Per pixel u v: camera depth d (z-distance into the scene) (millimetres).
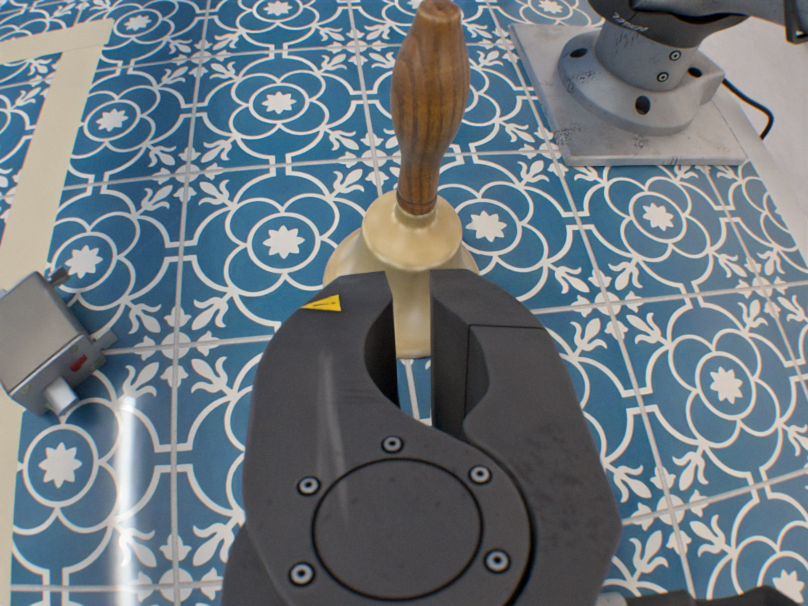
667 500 242
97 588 207
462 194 321
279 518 87
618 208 326
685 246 316
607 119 347
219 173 318
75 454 234
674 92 341
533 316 135
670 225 323
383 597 75
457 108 172
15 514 217
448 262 239
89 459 234
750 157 367
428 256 233
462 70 162
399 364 268
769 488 246
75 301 271
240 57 371
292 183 317
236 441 244
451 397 156
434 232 234
